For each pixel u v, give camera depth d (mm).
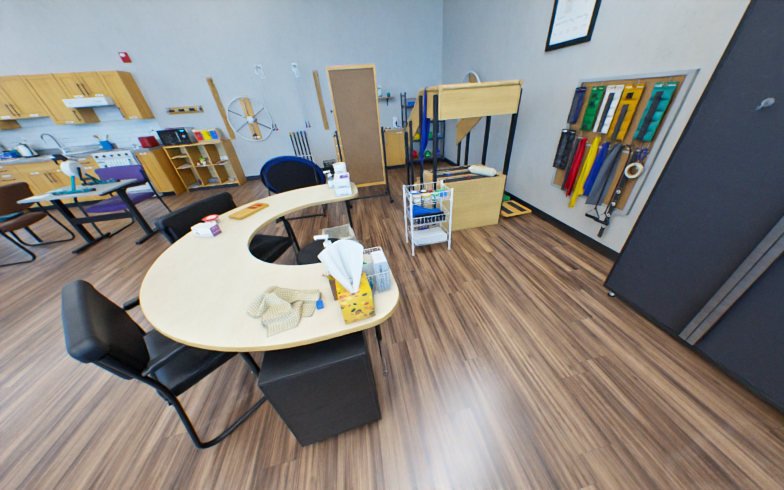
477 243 2607
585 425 1161
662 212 1408
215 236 1520
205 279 1139
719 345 1263
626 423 1158
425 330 1688
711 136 1169
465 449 1112
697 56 1485
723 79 1103
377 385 1385
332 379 912
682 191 1306
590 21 2038
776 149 997
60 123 4108
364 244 2740
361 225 3158
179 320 924
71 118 4110
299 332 840
